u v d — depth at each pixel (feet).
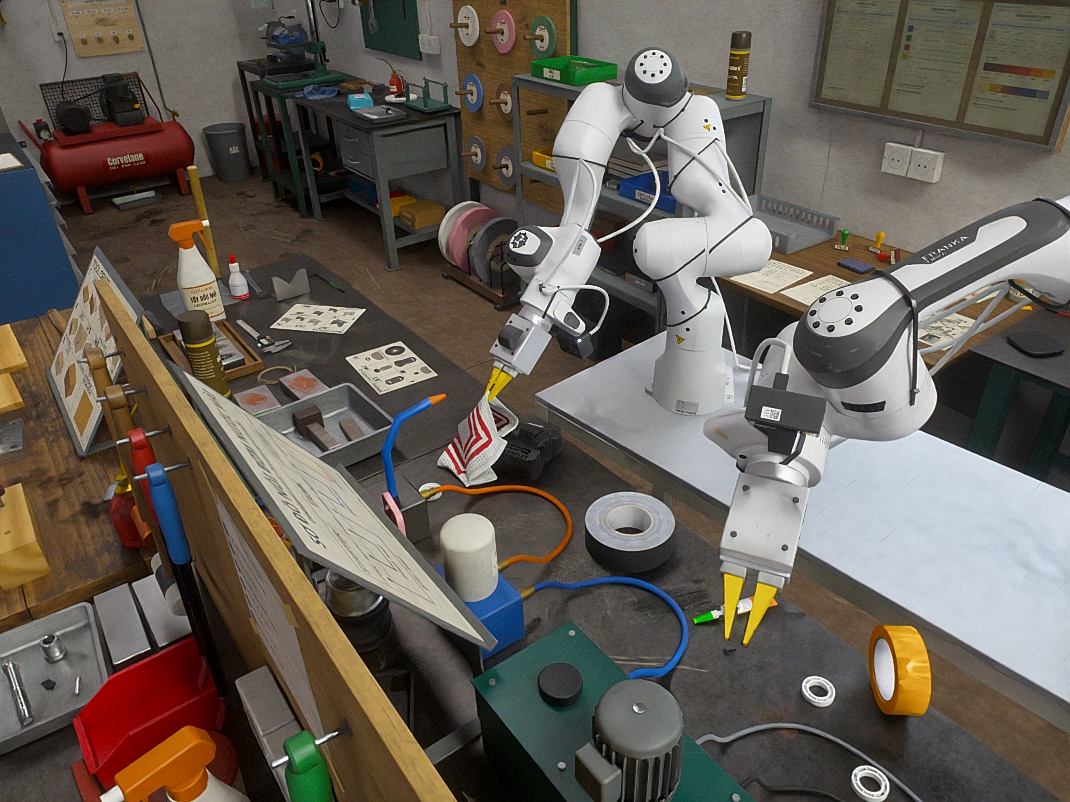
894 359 2.376
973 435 6.225
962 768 3.162
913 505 4.416
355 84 16.151
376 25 15.194
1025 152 6.878
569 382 5.663
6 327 6.770
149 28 18.226
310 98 15.273
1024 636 3.621
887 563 4.041
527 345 4.665
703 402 5.229
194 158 19.963
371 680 1.627
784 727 3.333
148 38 18.297
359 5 15.502
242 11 19.210
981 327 3.108
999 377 5.895
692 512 8.616
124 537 4.257
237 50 19.506
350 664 1.663
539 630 3.830
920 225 7.881
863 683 3.517
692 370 5.124
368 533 3.234
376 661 3.701
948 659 3.718
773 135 8.937
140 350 2.901
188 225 6.545
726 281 7.605
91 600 4.250
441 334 12.393
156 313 7.188
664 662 3.646
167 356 6.477
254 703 2.665
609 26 10.455
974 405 7.857
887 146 7.759
